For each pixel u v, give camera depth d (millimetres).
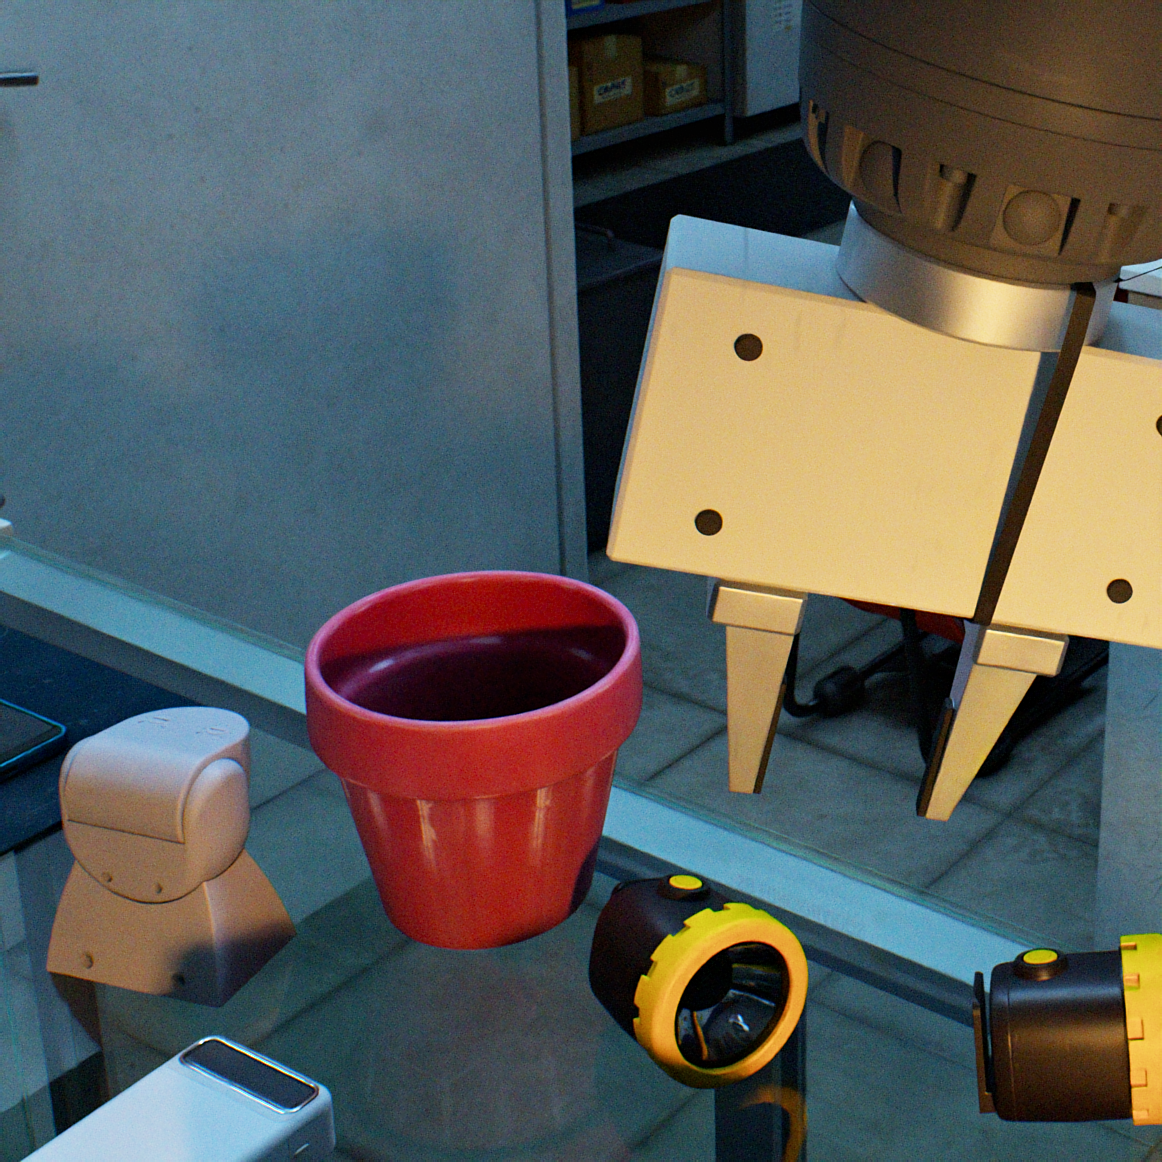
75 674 1083
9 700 1056
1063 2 391
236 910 848
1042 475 465
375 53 2571
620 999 802
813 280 451
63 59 2190
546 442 3002
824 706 2902
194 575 2479
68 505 2303
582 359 3261
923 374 452
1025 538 470
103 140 2252
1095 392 460
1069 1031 764
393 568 2774
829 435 454
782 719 2911
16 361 2210
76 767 832
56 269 2232
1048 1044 764
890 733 2886
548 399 2987
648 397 445
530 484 2988
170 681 1129
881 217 440
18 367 2214
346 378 2633
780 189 5563
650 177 5642
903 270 438
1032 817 2697
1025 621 478
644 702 2942
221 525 2500
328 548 2663
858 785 2755
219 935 837
